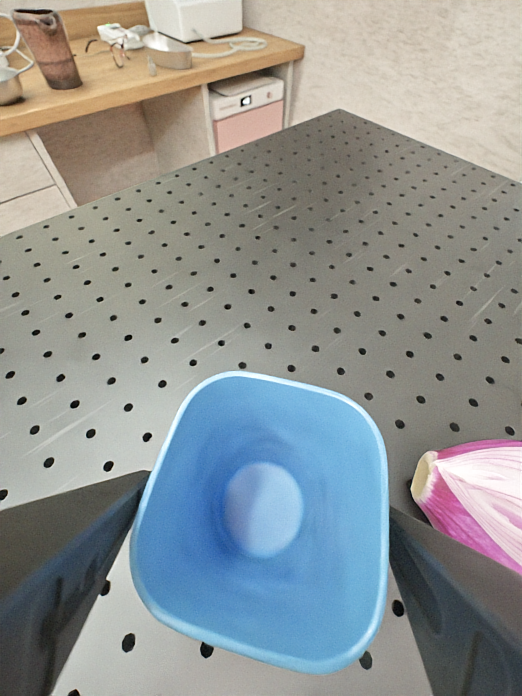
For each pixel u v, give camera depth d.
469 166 0.377
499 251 0.285
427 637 0.060
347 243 0.286
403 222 0.307
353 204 0.324
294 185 0.343
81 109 0.656
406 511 0.161
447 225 0.306
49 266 0.260
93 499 0.067
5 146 0.632
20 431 0.180
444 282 0.260
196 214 0.307
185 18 0.849
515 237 0.297
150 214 0.306
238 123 0.975
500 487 0.129
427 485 0.130
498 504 0.126
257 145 0.400
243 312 0.236
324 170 0.363
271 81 0.970
